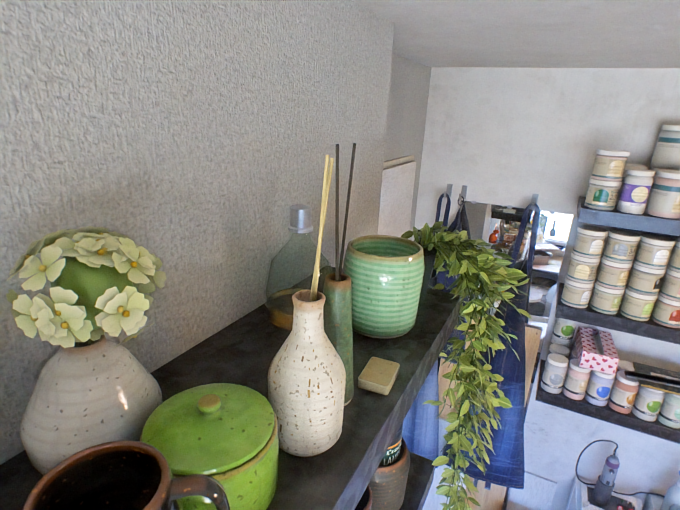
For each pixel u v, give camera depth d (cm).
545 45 110.2
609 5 68.2
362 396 46.0
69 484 22.5
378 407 44.5
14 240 33.4
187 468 27.5
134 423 33.4
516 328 178.4
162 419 31.1
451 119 182.4
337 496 34.1
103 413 32.0
